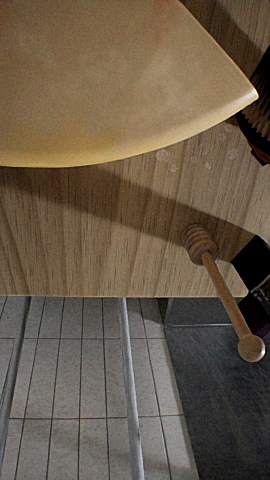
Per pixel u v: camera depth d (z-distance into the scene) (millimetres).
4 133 96
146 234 235
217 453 733
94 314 1127
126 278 253
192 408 837
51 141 99
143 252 242
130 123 99
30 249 233
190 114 100
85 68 88
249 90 98
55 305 1149
